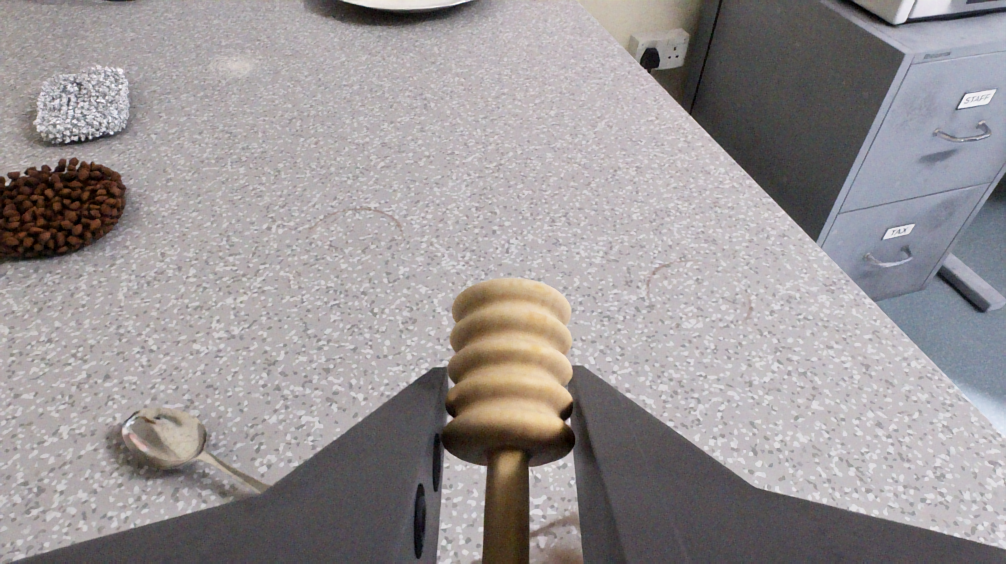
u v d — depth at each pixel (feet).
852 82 3.995
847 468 1.000
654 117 1.743
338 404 1.059
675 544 0.200
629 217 1.431
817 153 4.404
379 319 1.194
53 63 1.867
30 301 1.202
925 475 0.995
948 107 4.027
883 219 4.659
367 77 1.859
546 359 0.316
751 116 4.999
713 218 1.436
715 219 1.434
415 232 1.374
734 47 5.028
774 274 1.311
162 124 1.650
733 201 1.483
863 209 4.501
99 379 1.081
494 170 1.545
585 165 1.571
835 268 1.329
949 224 4.990
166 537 0.206
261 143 1.600
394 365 1.119
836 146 4.227
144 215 1.390
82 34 2.007
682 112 1.766
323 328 1.175
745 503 0.223
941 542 0.200
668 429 0.282
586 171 1.553
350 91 1.798
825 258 1.350
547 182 1.516
